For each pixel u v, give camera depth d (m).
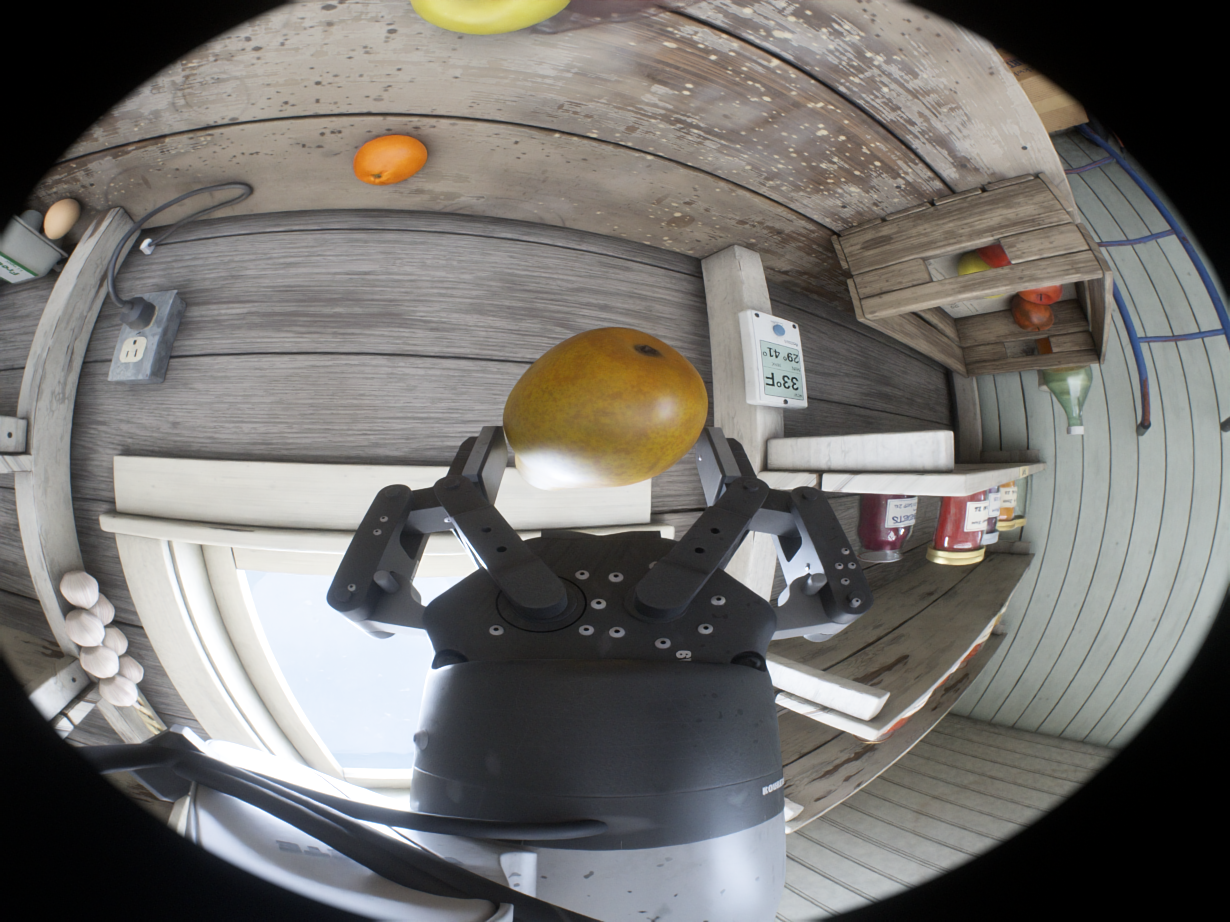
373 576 0.097
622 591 0.098
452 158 0.234
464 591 0.096
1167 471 0.254
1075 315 0.272
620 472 0.145
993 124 0.076
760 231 0.367
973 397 0.773
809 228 0.340
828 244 0.369
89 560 0.170
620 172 0.273
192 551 0.275
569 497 0.396
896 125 0.130
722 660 0.078
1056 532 0.549
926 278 0.258
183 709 0.180
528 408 0.142
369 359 0.338
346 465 0.315
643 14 0.065
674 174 0.272
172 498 0.233
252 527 0.269
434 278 0.362
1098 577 0.388
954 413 0.865
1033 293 0.242
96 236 0.107
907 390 0.730
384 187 0.262
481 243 0.381
